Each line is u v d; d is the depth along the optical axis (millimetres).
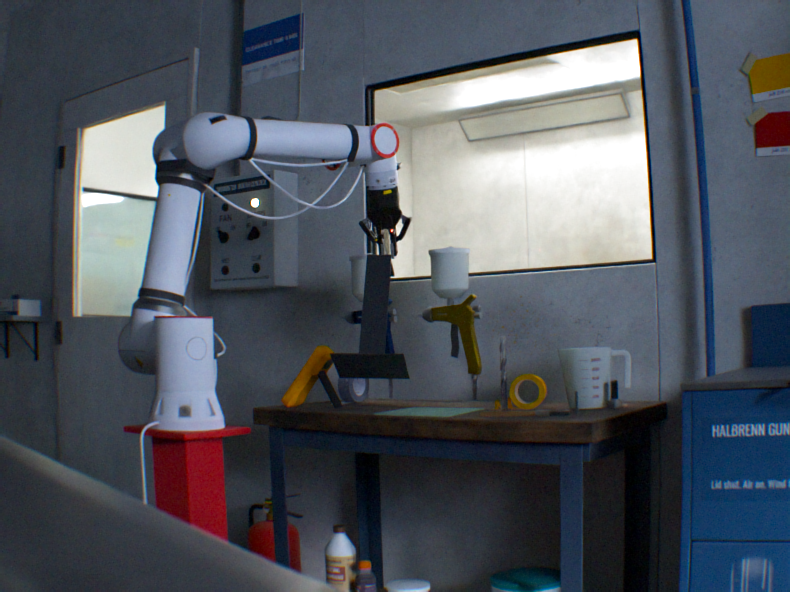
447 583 2427
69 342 3531
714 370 2030
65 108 3712
